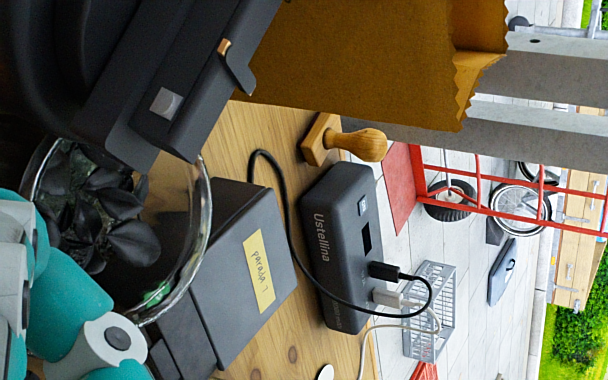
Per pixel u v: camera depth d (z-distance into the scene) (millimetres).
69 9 169
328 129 495
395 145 2404
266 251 400
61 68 181
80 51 174
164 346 336
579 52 463
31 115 186
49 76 180
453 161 3102
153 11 185
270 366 534
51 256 117
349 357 683
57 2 169
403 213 2643
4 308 68
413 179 2654
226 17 190
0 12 161
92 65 180
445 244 3304
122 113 183
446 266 3000
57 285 115
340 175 526
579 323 7466
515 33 498
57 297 115
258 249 390
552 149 571
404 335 3004
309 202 501
